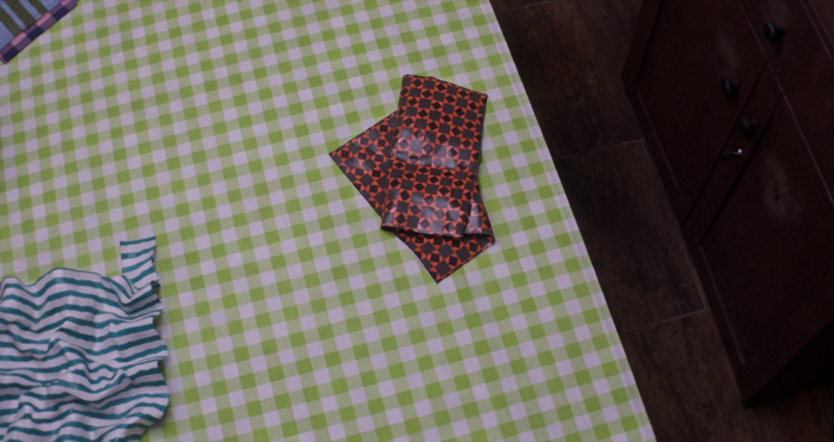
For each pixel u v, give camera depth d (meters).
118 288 1.177
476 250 1.236
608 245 2.040
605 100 2.187
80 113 1.332
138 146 1.308
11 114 1.333
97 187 1.283
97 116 1.329
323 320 1.203
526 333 1.193
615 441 1.135
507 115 1.321
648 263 2.022
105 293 1.204
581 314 1.202
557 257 1.235
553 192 1.273
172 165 1.295
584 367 1.174
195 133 1.315
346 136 1.310
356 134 1.311
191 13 1.400
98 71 1.361
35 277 1.229
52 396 1.116
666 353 1.939
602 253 2.032
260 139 1.310
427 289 1.219
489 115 1.322
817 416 1.876
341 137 1.310
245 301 1.214
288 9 1.399
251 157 1.299
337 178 1.284
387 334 1.195
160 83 1.350
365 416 1.152
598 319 1.199
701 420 1.880
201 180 1.285
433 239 1.237
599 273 2.014
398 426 1.147
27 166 1.298
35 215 1.266
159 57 1.368
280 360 1.182
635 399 1.156
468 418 1.150
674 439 1.865
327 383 1.169
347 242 1.246
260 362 1.181
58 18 1.400
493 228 1.252
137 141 1.311
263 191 1.277
